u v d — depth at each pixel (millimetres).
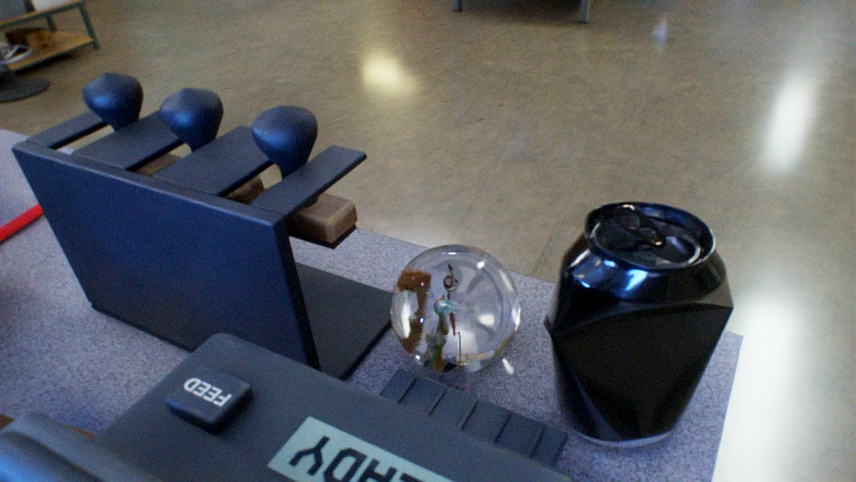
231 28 4173
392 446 185
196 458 186
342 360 365
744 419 1392
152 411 201
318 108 2975
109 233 350
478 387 350
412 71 3305
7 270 471
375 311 399
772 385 1464
